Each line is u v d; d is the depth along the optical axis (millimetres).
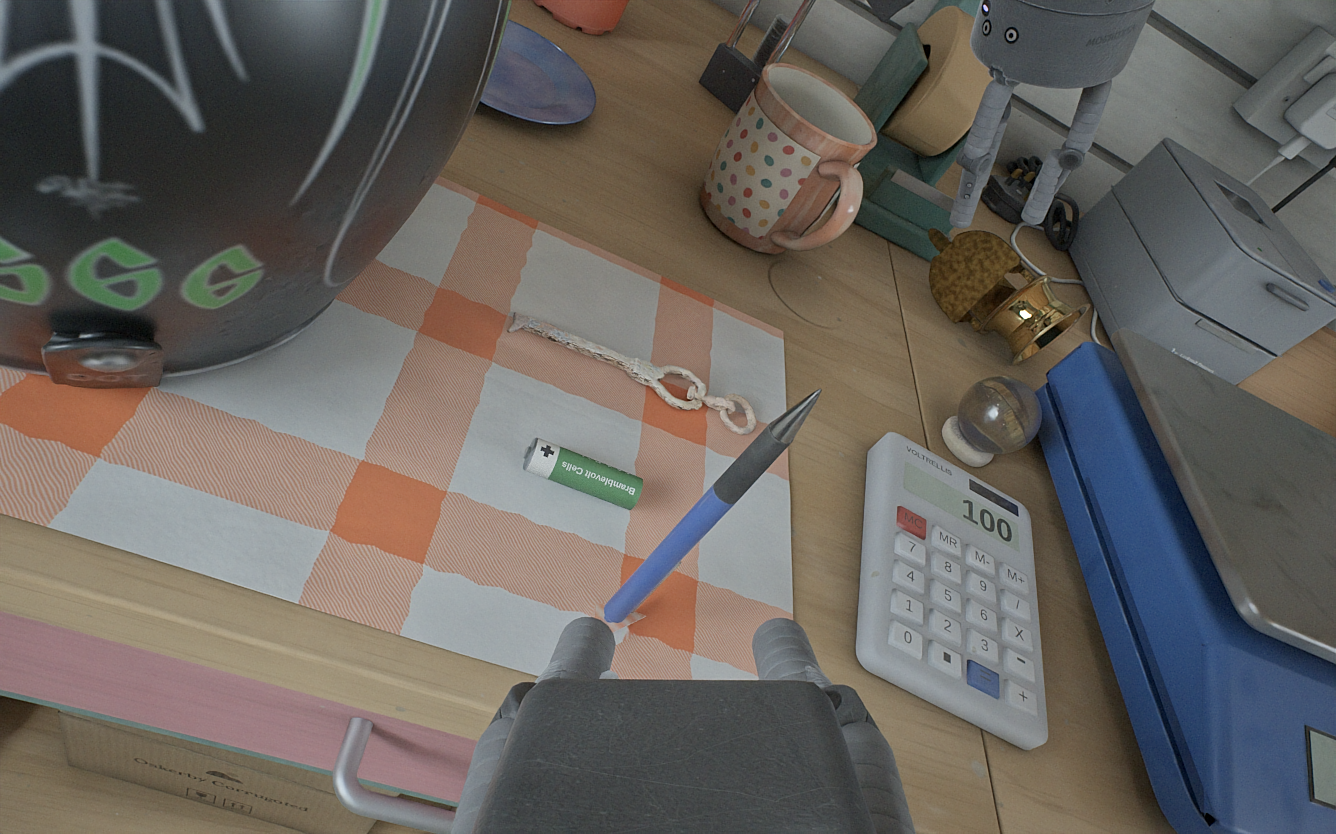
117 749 758
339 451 305
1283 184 878
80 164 178
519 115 484
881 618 362
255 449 290
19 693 369
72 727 730
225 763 744
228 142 188
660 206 516
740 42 758
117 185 185
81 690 360
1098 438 485
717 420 413
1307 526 451
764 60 666
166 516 262
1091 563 457
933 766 342
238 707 358
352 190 226
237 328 264
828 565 387
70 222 190
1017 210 769
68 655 334
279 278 242
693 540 261
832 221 478
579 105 529
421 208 410
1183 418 466
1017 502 456
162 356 249
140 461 269
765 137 477
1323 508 477
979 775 350
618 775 67
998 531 433
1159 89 818
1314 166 861
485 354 369
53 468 256
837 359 500
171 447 277
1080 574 477
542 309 405
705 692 80
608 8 609
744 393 436
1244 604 376
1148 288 688
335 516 289
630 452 372
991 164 531
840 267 574
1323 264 943
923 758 342
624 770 68
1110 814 371
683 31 712
